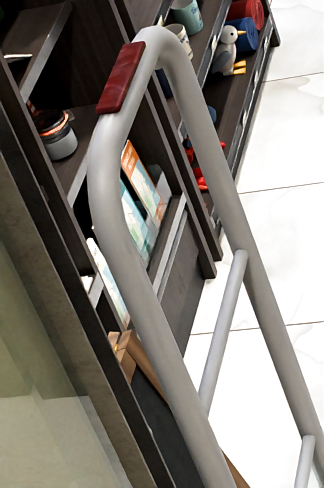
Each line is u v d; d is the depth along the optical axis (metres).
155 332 1.740
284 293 3.840
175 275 3.719
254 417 3.496
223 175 2.052
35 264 1.597
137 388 2.500
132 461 1.777
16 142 1.549
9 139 1.548
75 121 3.645
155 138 3.718
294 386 2.286
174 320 3.672
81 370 1.691
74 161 3.490
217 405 3.571
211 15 4.318
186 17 4.217
